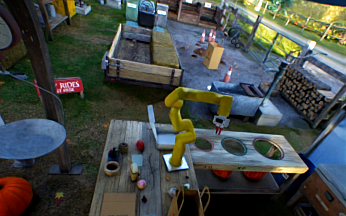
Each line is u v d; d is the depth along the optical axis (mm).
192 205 1283
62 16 5705
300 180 2599
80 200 2074
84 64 4367
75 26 6029
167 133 2015
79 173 2301
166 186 1532
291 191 2774
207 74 5557
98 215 1261
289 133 4050
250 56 8003
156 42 3968
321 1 1650
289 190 2760
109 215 1257
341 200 1957
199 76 5323
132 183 1487
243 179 2469
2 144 1427
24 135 1547
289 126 4292
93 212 1268
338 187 1987
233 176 2469
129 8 7720
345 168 2217
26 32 1360
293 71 5067
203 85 4945
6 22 987
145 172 1589
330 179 2066
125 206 1323
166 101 1487
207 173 2409
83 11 7103
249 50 8084
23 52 3974
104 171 1515
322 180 2152
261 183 2486
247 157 2074
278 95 5505
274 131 3958
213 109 3729
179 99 1435
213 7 10662
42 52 1442
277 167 2071
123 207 1315
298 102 4831
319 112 4361
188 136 1542
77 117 3017
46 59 1500
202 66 5952
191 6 10485
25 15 1308
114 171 1479
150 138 1906
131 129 1945
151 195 1446
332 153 2558
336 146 2517
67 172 2271
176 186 1552
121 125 1958
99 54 4928
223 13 11008
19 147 1465
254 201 2557
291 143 3790
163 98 4016
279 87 5507
